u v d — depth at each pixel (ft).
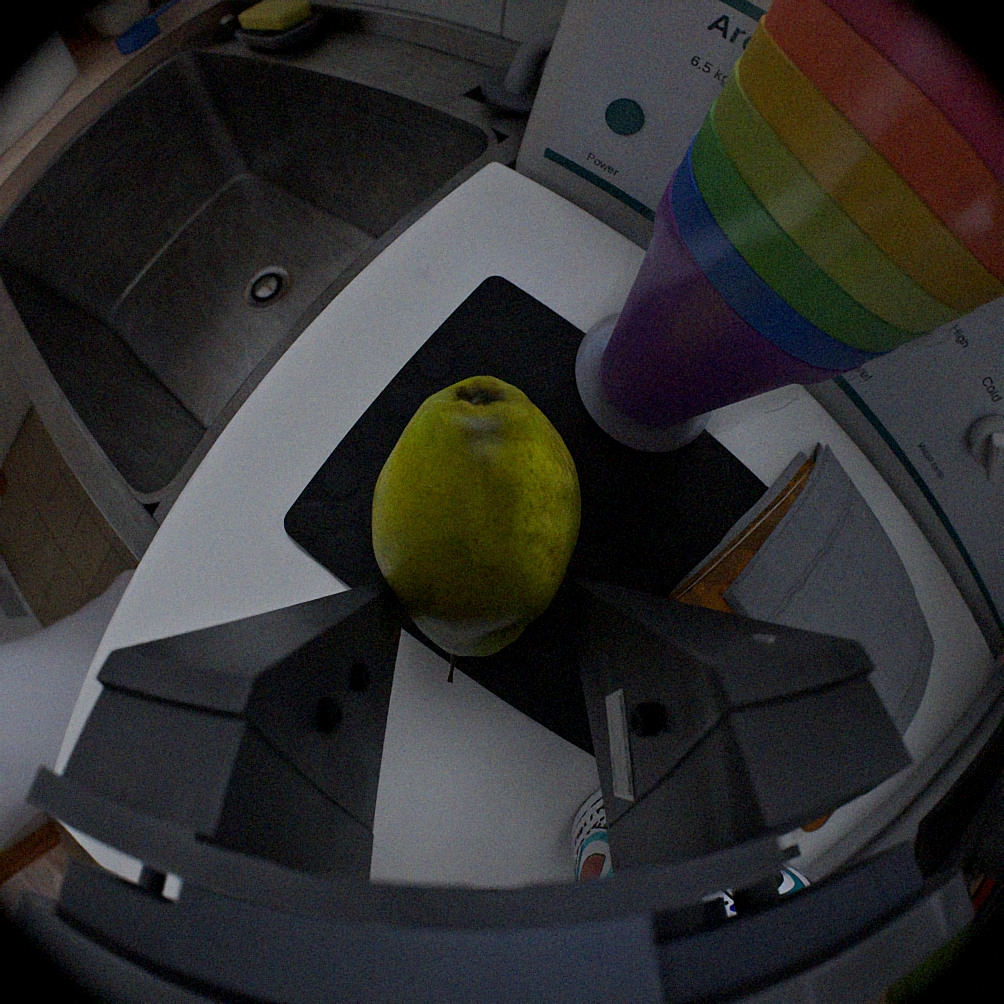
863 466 0.591
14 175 0.639
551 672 0.508
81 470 0.667
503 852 0.481
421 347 0.539
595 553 0.528
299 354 0.533
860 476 0.589
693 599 0.489
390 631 0.364
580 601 0.380
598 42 0.397
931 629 0.577
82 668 2.075
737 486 0.554
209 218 1.616
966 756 0.465
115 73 0.704
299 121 1.117
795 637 0.165
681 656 0.172
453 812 0.484
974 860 0.327
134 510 0.674
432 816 0.481
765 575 0.486
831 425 0.592
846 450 0.591
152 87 0.873
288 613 0.242
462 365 0.540
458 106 0.852
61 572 3.130
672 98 0.425
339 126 1.067
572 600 0.416
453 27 0.779
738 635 0.181
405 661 0.503
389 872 0.464
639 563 0.531
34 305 0.835
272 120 1.167
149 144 1.088
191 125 1.192
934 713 0.561
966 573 0.643
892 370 0.526
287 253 1.624
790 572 0.490
